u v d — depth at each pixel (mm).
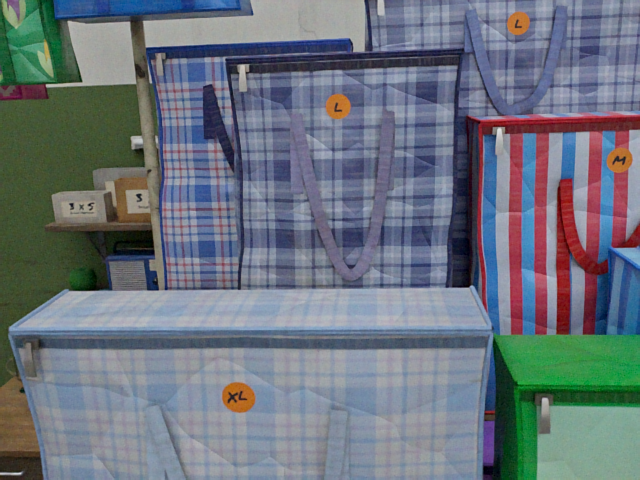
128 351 637
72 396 657
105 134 2158
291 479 656
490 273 936
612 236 894
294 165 900
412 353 611
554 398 611
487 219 916
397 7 998
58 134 2172
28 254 2298
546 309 923
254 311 659
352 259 936
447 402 625
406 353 612
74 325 647
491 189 902
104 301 712
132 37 1127
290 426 639
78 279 2166
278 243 943
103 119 2145
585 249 901
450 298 682
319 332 613
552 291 917
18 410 2115
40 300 2342
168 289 1159
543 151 876
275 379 629
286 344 619
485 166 895
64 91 2131
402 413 627
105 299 719
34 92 1250
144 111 1158
